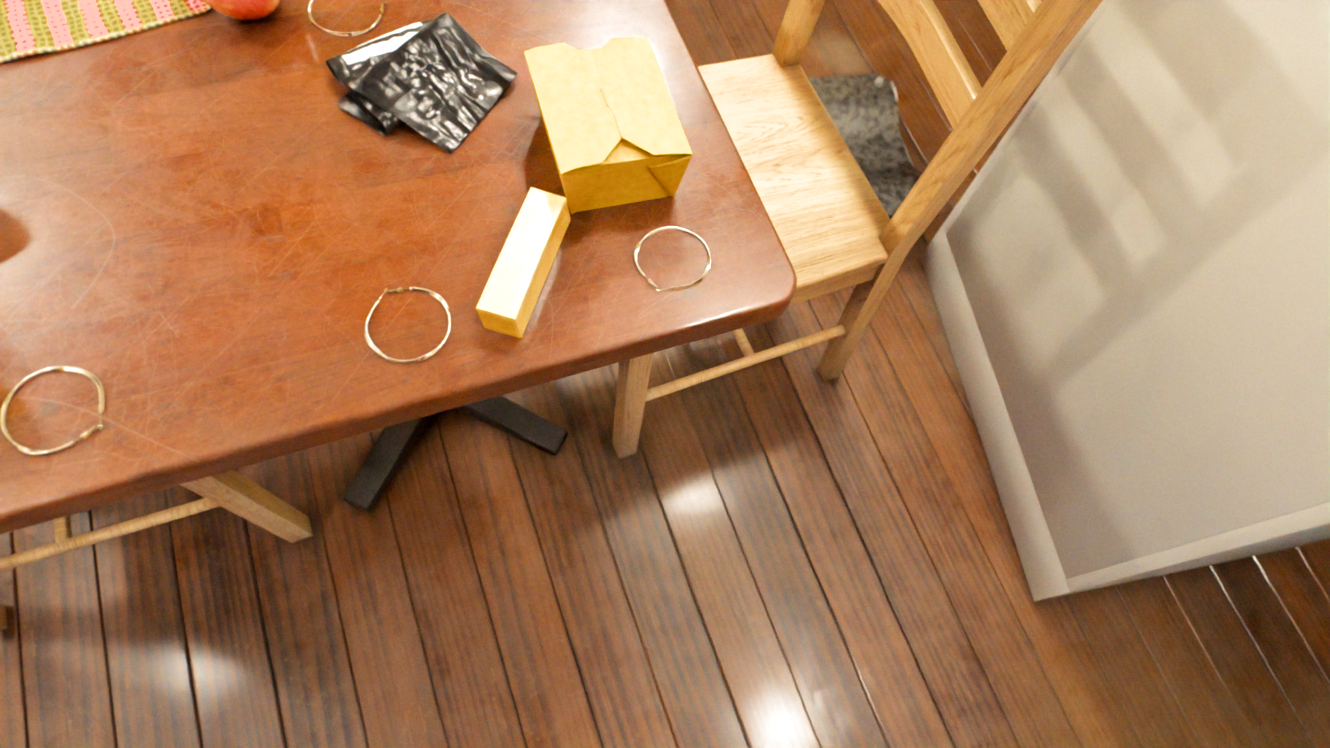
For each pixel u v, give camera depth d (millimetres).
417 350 555
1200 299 923
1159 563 1040
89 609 1101
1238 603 1414
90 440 492
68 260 538
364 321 557
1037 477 1295
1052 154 1160
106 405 503
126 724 1052
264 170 593
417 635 1162
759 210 657
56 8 617
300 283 561
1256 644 1387
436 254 589
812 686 1229
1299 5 759
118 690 1067
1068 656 1319
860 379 1473
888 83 1634
